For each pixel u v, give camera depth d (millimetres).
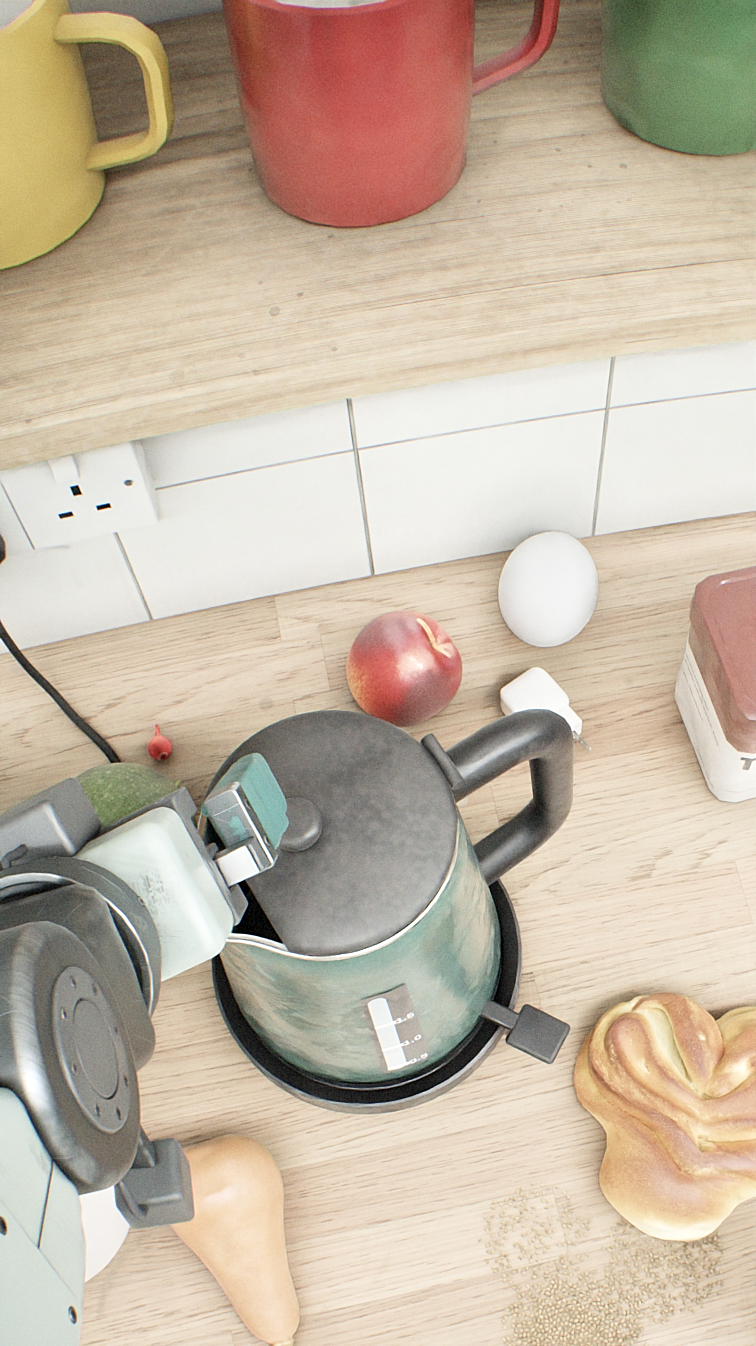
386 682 817
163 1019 799
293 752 624
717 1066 776
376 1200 777
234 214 444
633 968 837
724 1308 775
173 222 441
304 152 407
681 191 463
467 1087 804
